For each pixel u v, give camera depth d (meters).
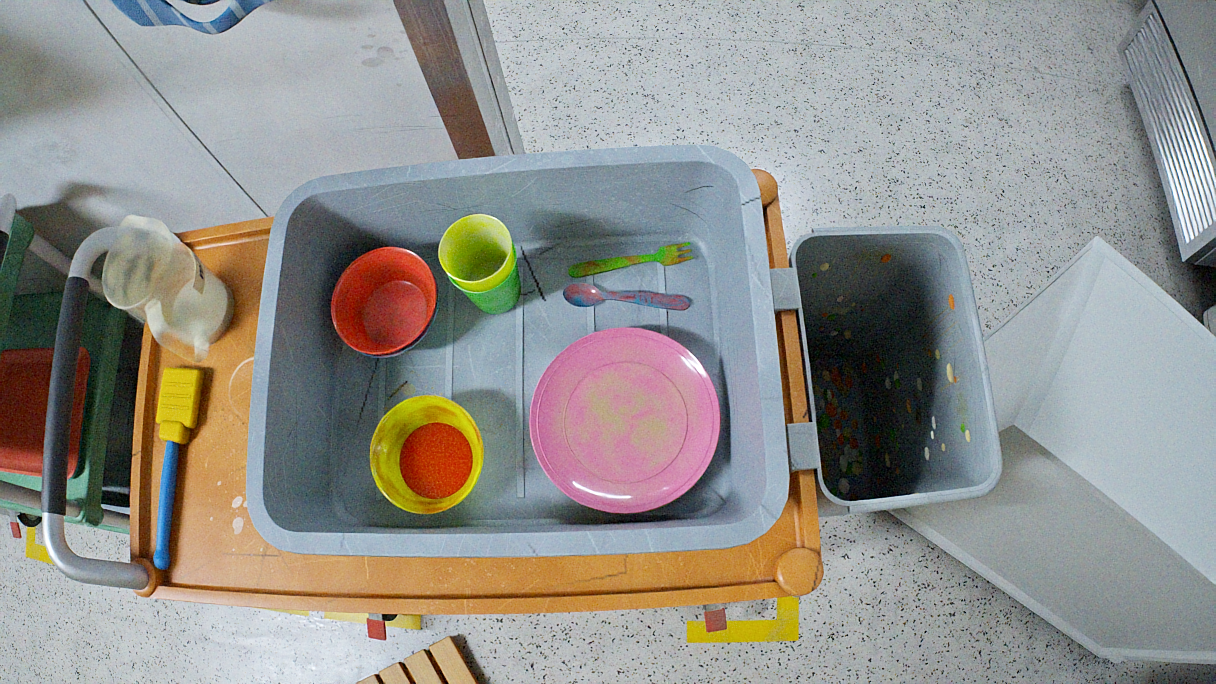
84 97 0.742
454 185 0.755
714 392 0.781
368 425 0.804
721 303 0.819
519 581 0.762
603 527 0.697
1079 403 0.933
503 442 0.798
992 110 1.950
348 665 1.562
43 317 1.232
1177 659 1.182
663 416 0.790
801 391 0.797
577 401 0.796
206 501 0.785
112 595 1.592
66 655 1.535
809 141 1.914
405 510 0.732
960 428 0.850
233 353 0.836
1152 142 1.771
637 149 0.746
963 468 0.847
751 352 0.702
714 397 0.781
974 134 1.925
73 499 1.102
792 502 0.781
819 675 1.550
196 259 0.760
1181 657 1.164
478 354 0.825
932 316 0.924
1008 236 1.836
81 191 0.971
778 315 0.834
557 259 0.855
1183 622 1.072
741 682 1.551
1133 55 1.801
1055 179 1.887
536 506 0.779
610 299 0.828
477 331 0.832
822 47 2.006
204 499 0.786
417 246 0.851
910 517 1.618
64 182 0.935
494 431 0.801
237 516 0.780
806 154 1.903
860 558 1.621
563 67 1.992
